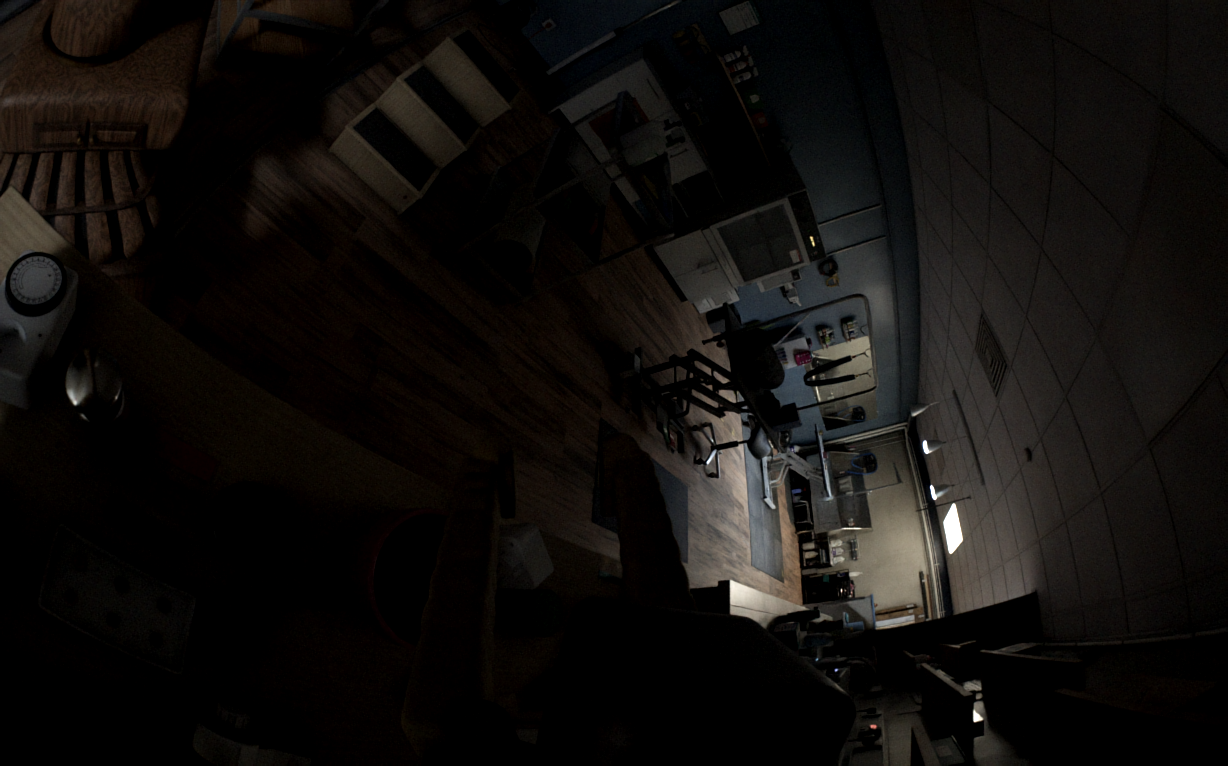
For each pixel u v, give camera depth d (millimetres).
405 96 1275
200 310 810
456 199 1842
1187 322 560
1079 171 977
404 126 1381
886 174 3415
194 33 332
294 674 296
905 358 5693
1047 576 1928
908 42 1978
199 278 813
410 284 1515
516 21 2471
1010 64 1091
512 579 470
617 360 2776
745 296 5018
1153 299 733
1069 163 1025
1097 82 620
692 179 3423
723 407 2922
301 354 1078
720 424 4498
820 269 4461
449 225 1768
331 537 392
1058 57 754
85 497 173
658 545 177
